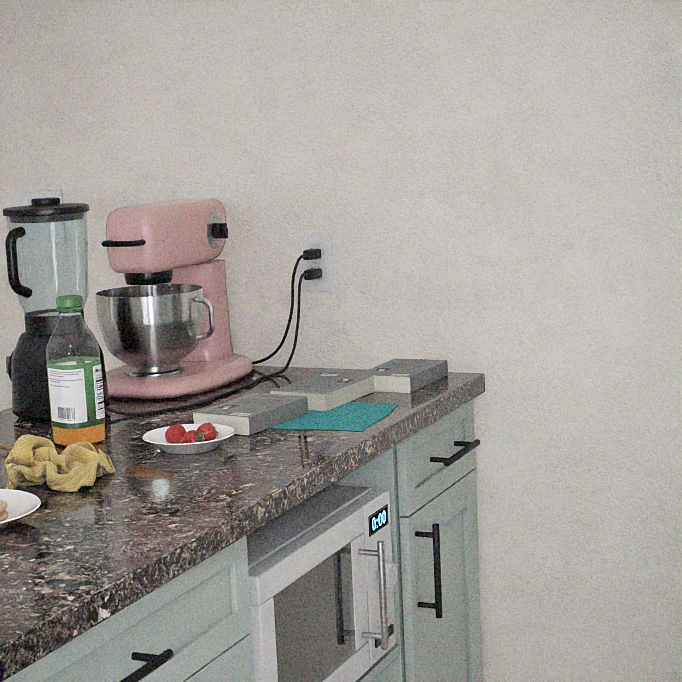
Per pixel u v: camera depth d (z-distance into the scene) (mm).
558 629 2852
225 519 1878
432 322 2856
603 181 2676
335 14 2836
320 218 2918
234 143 2969
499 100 2731
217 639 1915
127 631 1729
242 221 2990
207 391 2755
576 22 2649
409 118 2808
